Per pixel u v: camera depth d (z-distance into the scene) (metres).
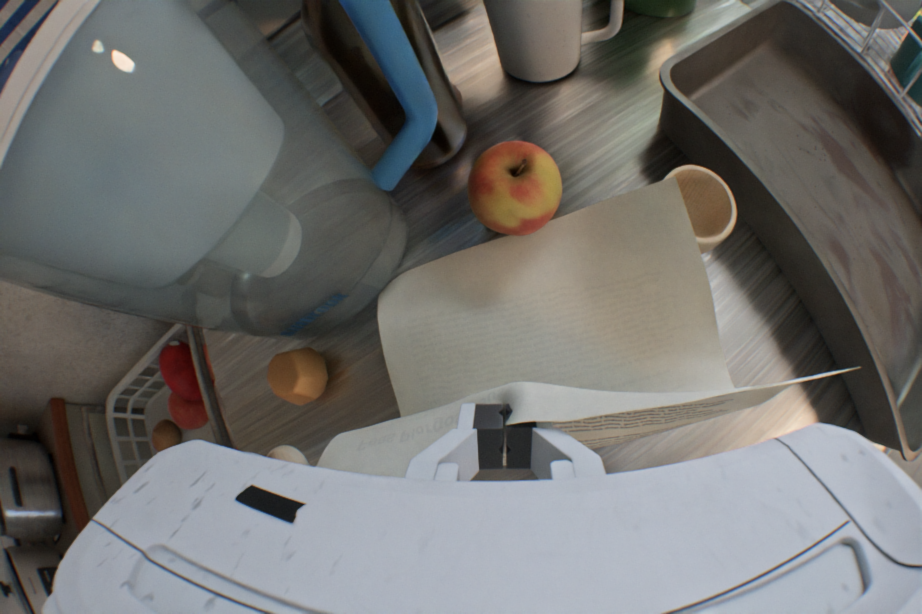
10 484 0.228
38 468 0.316
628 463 0.181
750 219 0.186
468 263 0.243
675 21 0.259
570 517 0.056
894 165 0.142
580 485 0.064
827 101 0.186
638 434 0.153
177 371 0.439
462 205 0.264
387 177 0.218
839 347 0.135
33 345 0.327
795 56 0.205
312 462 0.238
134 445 0.513
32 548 0.245
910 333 0.112
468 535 0.055
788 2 0.171
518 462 0.103
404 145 0.206
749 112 0.213
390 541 0.055
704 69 0.211
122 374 0.537
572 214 0.223
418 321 0.226
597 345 0.207
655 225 0.177
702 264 0.165
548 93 0.272
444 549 0.052
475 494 0.066
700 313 0.179
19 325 0.285
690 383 0.178
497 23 0.232
